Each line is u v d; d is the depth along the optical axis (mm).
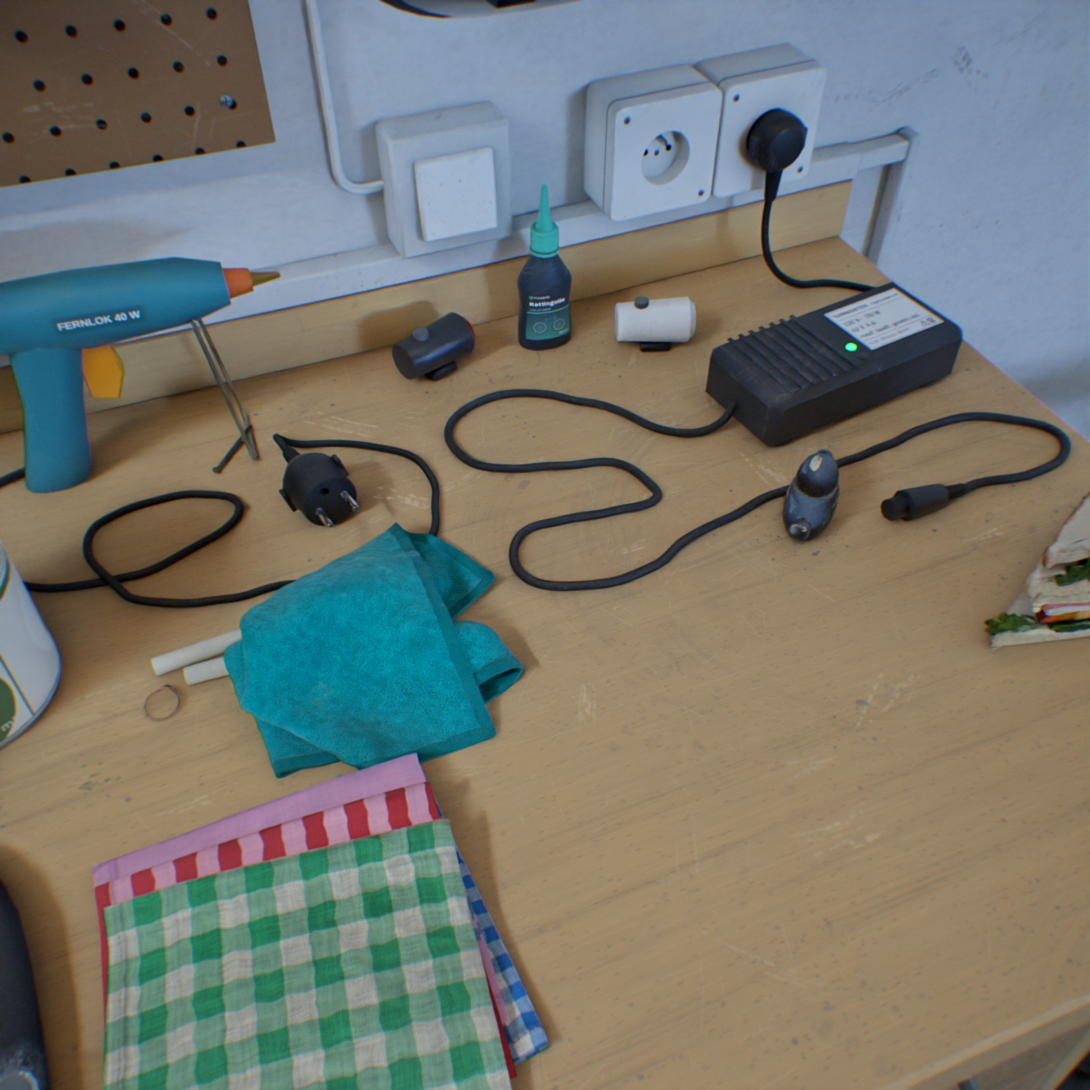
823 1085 465
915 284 1058
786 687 609
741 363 744
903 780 567
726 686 609
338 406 787
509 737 586
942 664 620
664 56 792
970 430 764
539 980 495
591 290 878
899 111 910
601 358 827
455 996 473
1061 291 1152
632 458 746
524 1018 478
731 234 897
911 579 666
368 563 634
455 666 596
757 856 537
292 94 708
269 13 671
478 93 755
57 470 712
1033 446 751
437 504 708
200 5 632
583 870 532
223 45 651
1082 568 573
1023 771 572
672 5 769
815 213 918
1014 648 628
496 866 534
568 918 515
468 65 740
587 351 833
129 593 650
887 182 950
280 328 791
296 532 696
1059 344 1213
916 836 545
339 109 725
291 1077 452
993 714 596
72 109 643
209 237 749
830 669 618
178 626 642
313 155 739
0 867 537
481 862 535
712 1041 477
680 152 808
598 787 564
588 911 518
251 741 585
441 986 476
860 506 711
